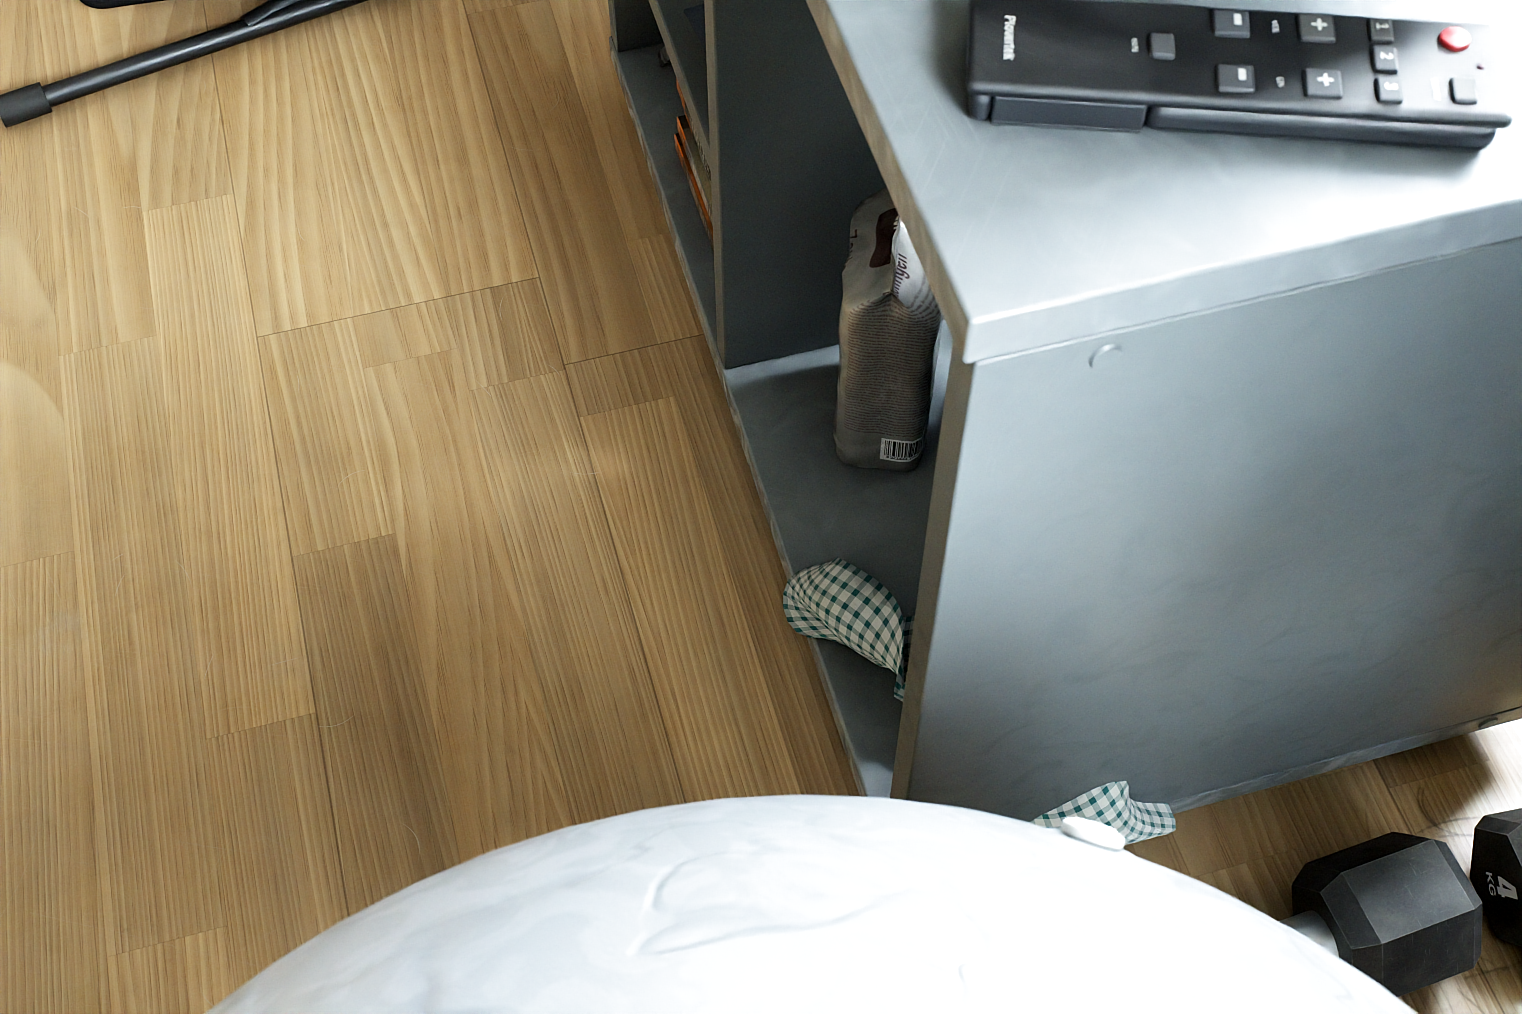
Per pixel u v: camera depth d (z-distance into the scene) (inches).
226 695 41.53
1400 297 23.64
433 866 39.20
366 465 45.13
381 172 50.73
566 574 43.35
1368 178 22.72
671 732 41.00
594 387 46.49
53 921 38.52
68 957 38.07
